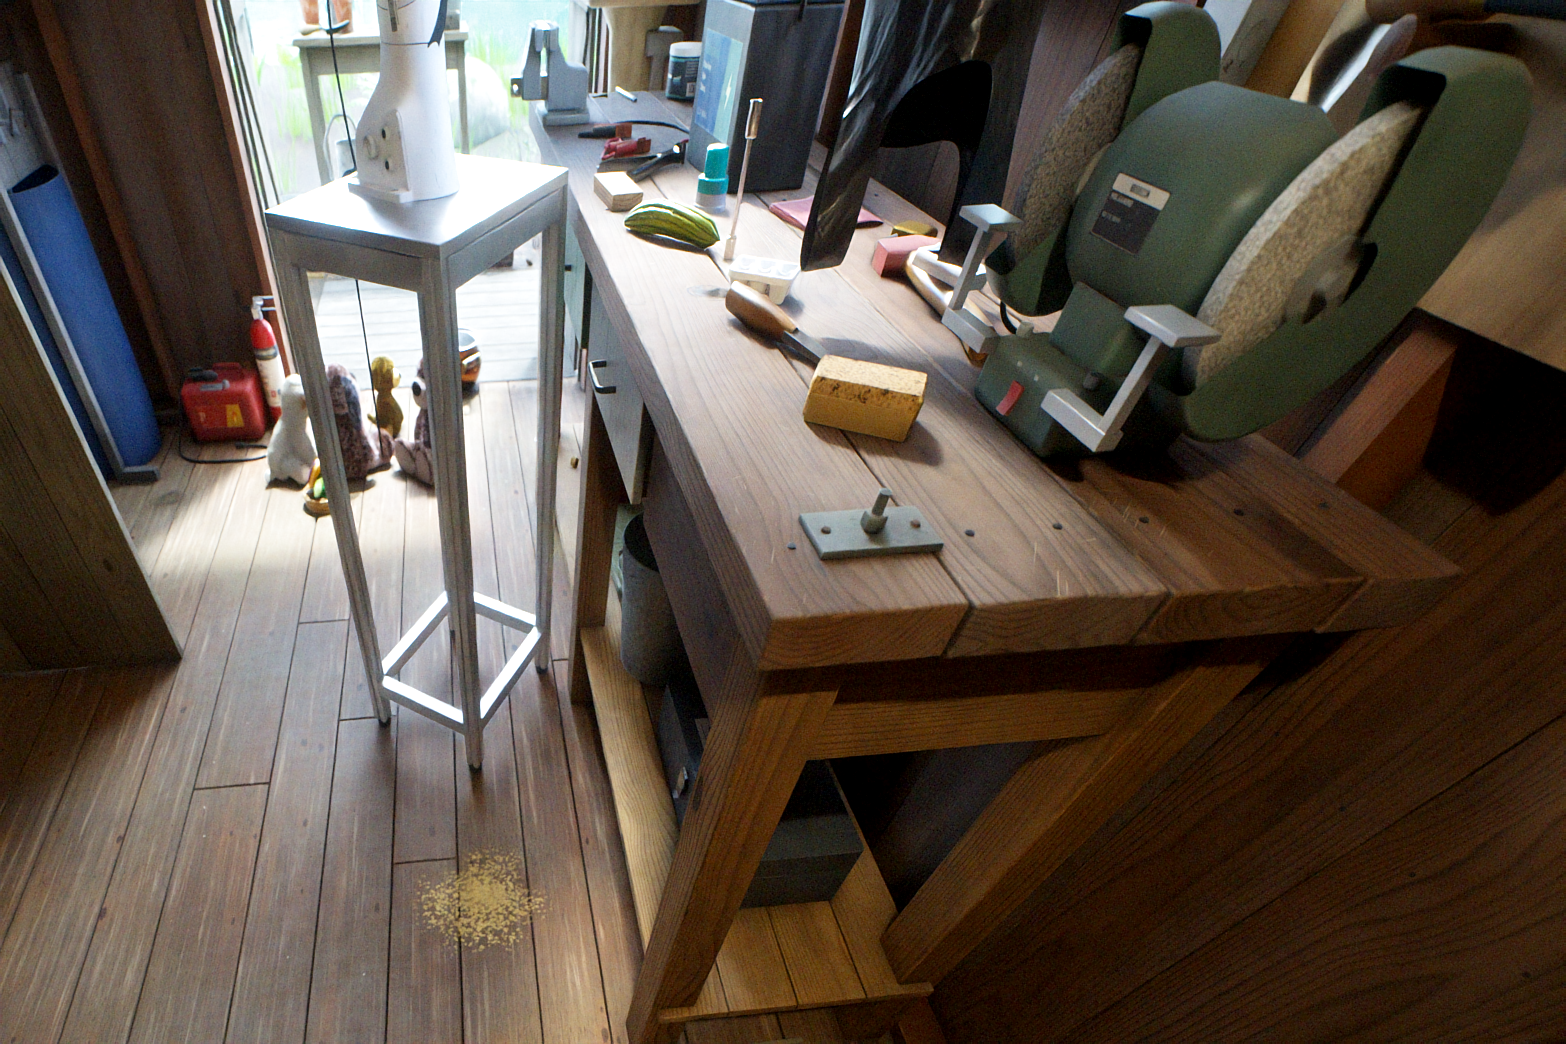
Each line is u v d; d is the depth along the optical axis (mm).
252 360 2777
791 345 742
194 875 1521
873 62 650
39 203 2034
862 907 1176
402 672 1900
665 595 1312
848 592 500
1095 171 558
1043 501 566
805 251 762
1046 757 778
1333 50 540
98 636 1852
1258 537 530
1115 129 578
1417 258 435
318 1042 1295
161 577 2185
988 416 660
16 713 1833
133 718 1814
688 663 1475
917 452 617
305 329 1103
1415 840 593
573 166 1257
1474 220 422
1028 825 810
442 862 1528
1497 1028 551
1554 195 446
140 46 2119
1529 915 530
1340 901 648
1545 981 524
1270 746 698
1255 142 459
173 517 2396
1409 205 413
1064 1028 974
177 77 2175
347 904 1470
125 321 2640
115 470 2501
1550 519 508
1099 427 524
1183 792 788
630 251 965
